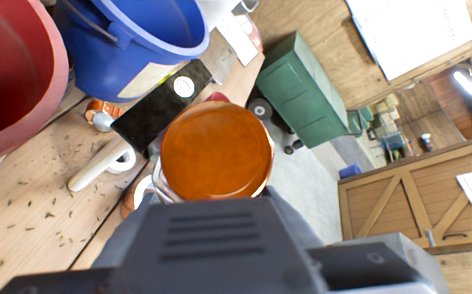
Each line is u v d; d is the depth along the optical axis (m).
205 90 0.729
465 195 2.673
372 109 9.425
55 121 0.391
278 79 2.345
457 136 8.541
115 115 0.415
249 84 0.966
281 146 3.027
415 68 2.587
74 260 0.348
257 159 0.130
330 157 4.322
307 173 3.301
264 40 2.776
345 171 4.245
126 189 0.436
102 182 0.408
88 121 0.421
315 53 2.734
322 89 2.361
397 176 3.368
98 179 0.405
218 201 0.059
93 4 0.315
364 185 3.659
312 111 2.481
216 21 0.731
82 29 0.347
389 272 0.065
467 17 2.201
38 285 0.062
